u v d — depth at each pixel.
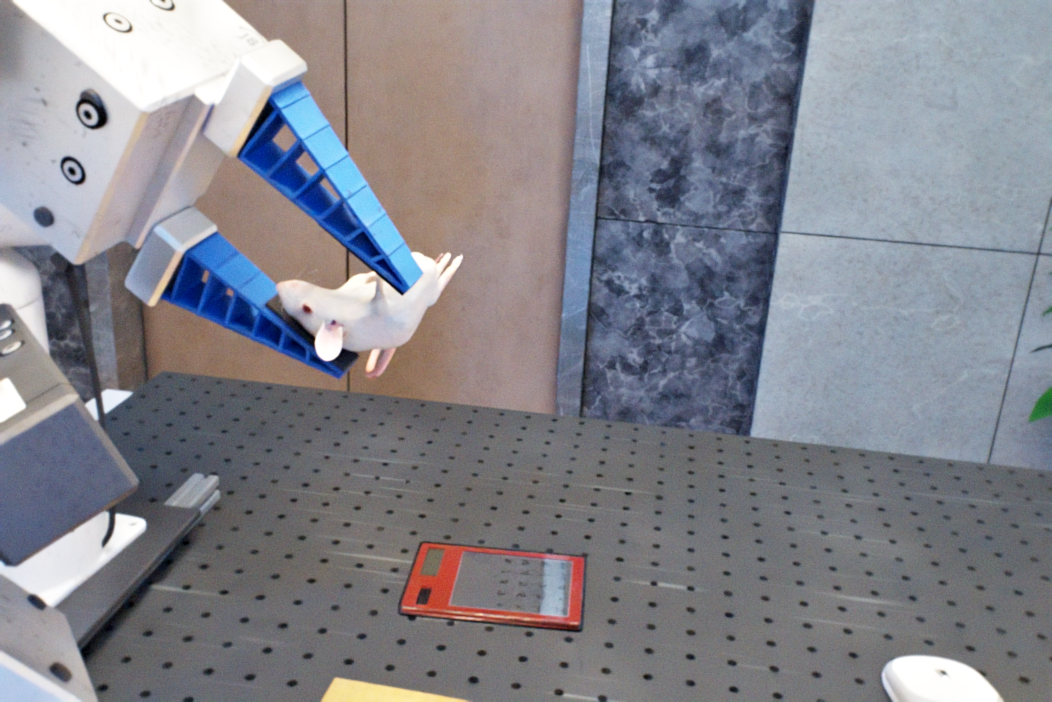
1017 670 0.645
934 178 1.718
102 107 0.265
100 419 0.621
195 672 0.599
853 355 1.843
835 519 0.811
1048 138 1.671
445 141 2.026
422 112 2.013
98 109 0.264
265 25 2.003
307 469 0.840
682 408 2.035
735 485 0.856
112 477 0.218
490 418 0.954
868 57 1.670
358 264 2.143
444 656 0.624
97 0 0.276
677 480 0.858
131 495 0.786
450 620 0.659
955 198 1.724
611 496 0.826
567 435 0.929
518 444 0.906
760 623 0.675
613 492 0.832
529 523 0.778
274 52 0.278
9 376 0.239
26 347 0.255
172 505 0.736
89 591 0.623
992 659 0.654
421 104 2.008
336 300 0.307
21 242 0.570
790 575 0.731
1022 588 0.734
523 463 0.872
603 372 2.035
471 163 2.033
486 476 0.846
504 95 1.978
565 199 2.029
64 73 0.265
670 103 1.839
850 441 1.899
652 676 0.618
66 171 0.281
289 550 0.725
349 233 0.293
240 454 0.859
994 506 0.848
